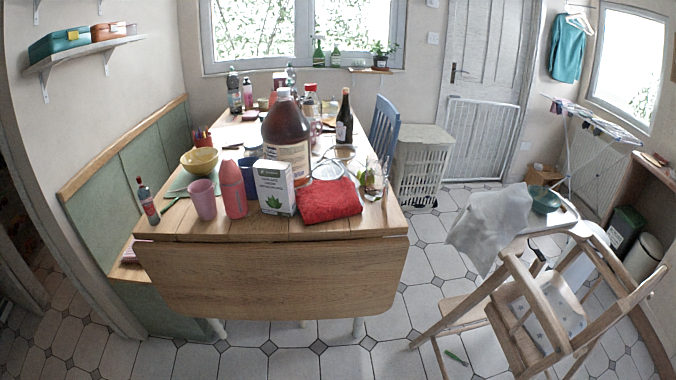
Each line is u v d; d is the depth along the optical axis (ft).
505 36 5.522
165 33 4.190
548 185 7.750
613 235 3.981
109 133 2.961
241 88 5.642
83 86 2.274
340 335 3.842
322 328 3.945
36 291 2.988
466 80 6.219
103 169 2.786
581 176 6.209
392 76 5.795
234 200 2.252
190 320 3.195
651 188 3.616
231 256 2.216
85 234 2.340
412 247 5.503
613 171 4.876
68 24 1.698
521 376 1.513
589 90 5.672
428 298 4.402
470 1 5.051
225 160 2.116
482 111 6.678
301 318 2.831
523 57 5.813
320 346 3.672
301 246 2.258
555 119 6.603
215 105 5.775
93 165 2.524
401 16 5.165
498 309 2.124
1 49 0.835
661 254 2.660
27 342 2.259
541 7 4.711
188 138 5.680
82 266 2.314
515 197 2.043
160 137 4.390
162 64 4.300
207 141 3.524
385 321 4.050
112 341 3.133
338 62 5.498
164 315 3.128
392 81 5.860
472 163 7.575
